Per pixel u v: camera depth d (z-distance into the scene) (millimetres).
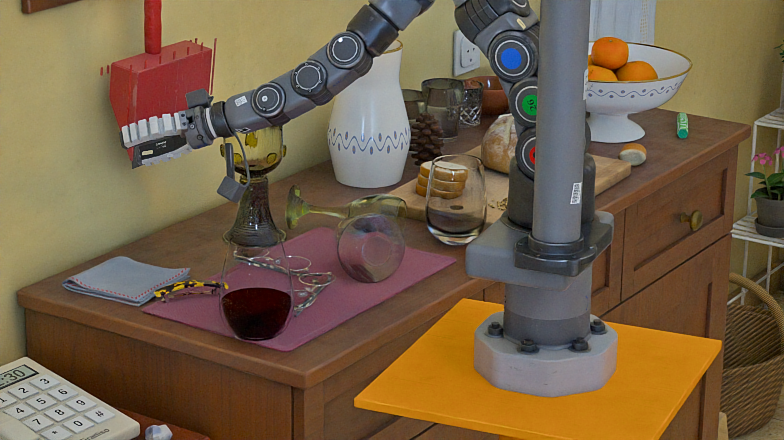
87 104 2681
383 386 2245
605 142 3270
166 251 2758
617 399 2217
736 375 4083
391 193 2947
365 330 2492
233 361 2424
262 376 2405
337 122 3014
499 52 2159
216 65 2903
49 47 2596
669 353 2344
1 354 2634
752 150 4595
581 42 2038
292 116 2396
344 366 2431
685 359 2327
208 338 2462
